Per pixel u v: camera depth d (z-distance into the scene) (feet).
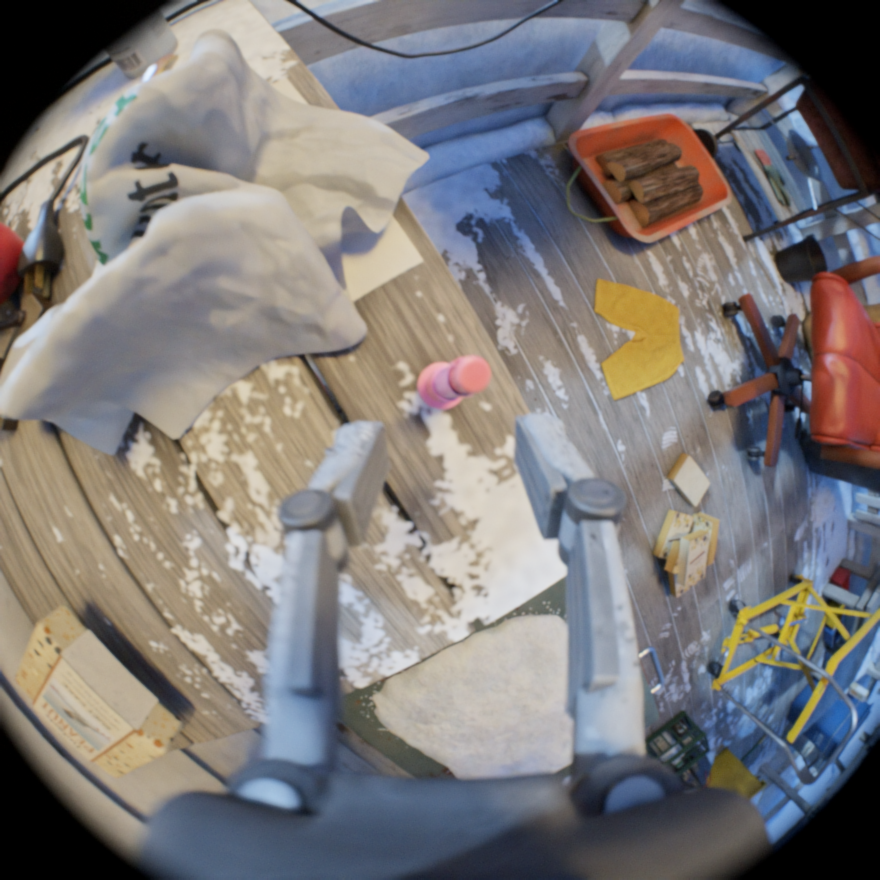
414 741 1.353
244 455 0.561
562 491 0.222
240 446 0.558
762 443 3.835
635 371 3.364
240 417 0.553
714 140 2.701
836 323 1.821
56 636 0.358
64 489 0.502
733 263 3.436
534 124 2.718
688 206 3.230
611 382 3.336
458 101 1.876
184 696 0.596
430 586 0.638
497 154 2.835
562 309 3.192
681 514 3.556
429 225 2.919
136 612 0.558
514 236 3.038
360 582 0.618
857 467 2.999
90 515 0.522
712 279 3.408
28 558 0.492
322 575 0.172
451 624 0.653
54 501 0.499
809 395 3.951
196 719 0.607
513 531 0.645
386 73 1.766
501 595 0.660
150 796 0.524
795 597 4.586
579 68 1.917
